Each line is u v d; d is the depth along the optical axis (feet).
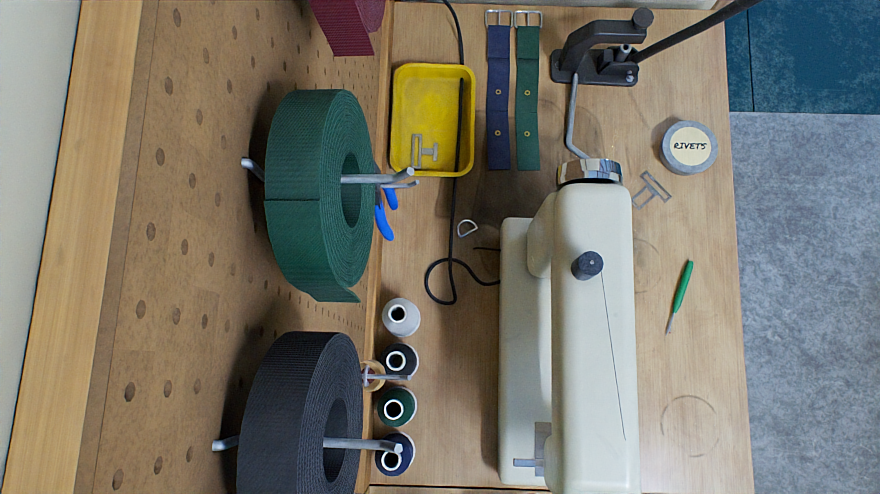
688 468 2.987
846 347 5.705
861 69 6.248
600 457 2.101
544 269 2.687
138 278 0.610
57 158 0.611
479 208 3.237
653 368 3.079
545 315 2.932
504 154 3.288
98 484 0.553
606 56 3.246
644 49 3.201
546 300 2.946
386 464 2.749
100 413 0.558
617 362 2.163
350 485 1.040
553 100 3.358
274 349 0.891
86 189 0.598
